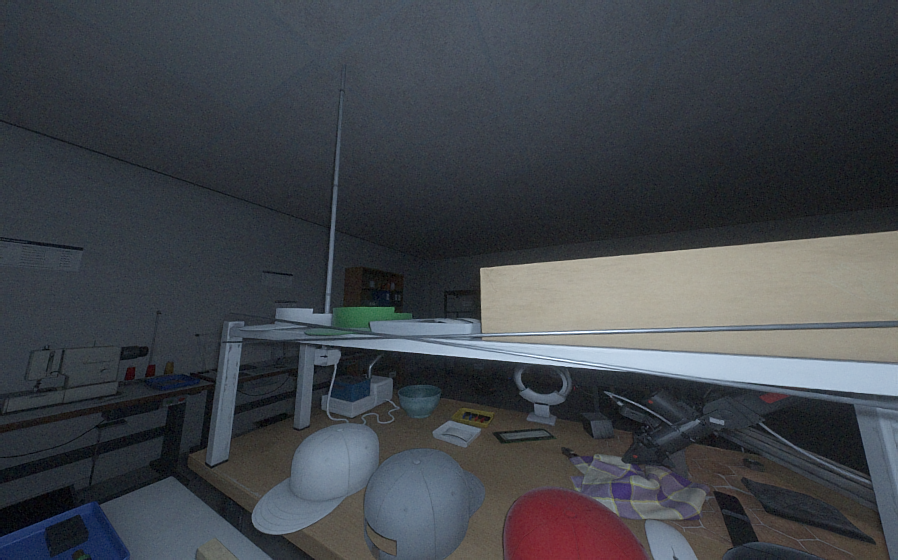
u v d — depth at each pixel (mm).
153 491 583
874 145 1543
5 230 1322
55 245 1444
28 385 1345
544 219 2767
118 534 470
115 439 1449
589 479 540
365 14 856
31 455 1338
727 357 222
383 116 1303
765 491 512
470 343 337
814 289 211
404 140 1484
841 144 1533
